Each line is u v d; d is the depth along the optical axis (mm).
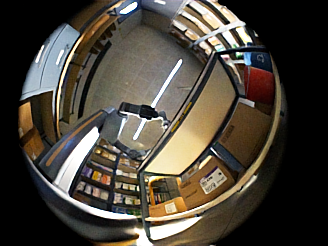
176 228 225
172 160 870
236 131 257
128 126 2929
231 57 800
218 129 818
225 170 202
